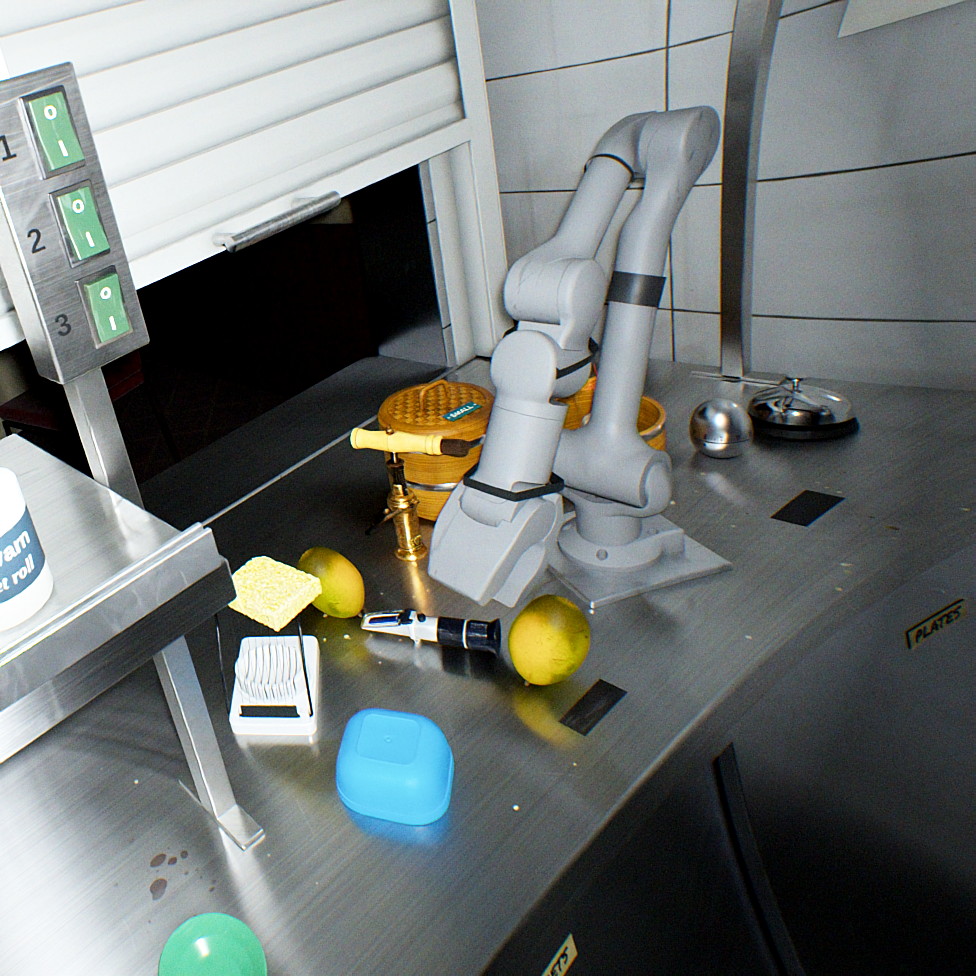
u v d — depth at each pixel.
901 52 0.936
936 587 0.848
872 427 0.956
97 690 0.419
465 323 1.386
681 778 0.660
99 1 0.902
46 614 0.453
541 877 0.583
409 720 0.691
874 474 0.886
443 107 1.177
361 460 1.204
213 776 0.687
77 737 0.848
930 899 0.890
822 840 0.804
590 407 1.085
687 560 0.812
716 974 0.767
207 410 3.387
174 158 0.960
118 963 0.610
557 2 1.153
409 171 1.302
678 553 0.824
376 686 0.794
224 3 0.974
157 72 0.933
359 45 1.085
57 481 0.610
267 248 2.997
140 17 0.919
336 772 0.715
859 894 0.835
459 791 0.661
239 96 0.990
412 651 0.823
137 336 0.524
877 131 0.963
